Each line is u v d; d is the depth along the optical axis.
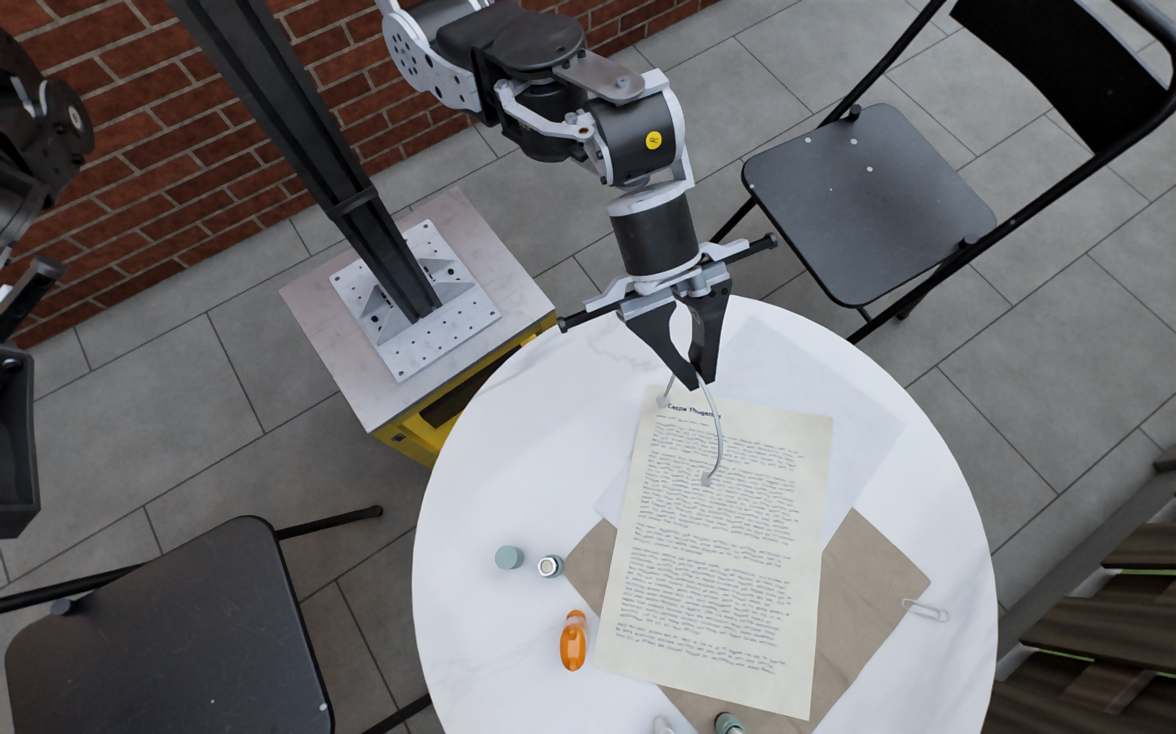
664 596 0.544
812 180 1.046
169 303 1.446
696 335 0.436
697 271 0.388
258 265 1.488
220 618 0.776
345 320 0.919
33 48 0.946
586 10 1.562
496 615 0.539
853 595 0.547
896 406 0.617
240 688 0.746
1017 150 1.647
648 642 0.530
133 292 1.441
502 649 0.529
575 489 0.582
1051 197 0.879
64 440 1.319
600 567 0.554
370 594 1.207
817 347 0.641
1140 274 1.504
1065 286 1.489
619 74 0.342
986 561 0.561
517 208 1.559
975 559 0.561
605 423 0.607
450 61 0.410
